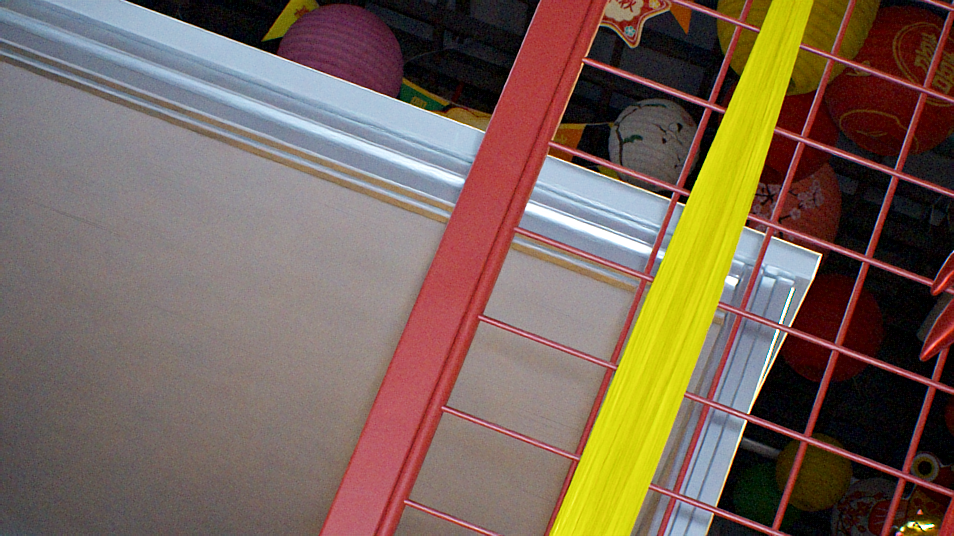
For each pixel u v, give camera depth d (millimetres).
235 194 1960
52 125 1969
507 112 1268
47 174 2073
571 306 1915
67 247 2222
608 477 1112
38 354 2557
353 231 1939
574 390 2079
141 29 1754
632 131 6725
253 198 1953
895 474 1217
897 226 7443
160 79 1761
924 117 5754
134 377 2506
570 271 1854
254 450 2585
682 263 1153
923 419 1232
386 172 1736
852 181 9580
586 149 9320
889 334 9502
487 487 2408
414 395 1211
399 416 1207
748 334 1715
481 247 1241
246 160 1889
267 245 2035
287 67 1749
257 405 2440
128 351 2435
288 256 2040
